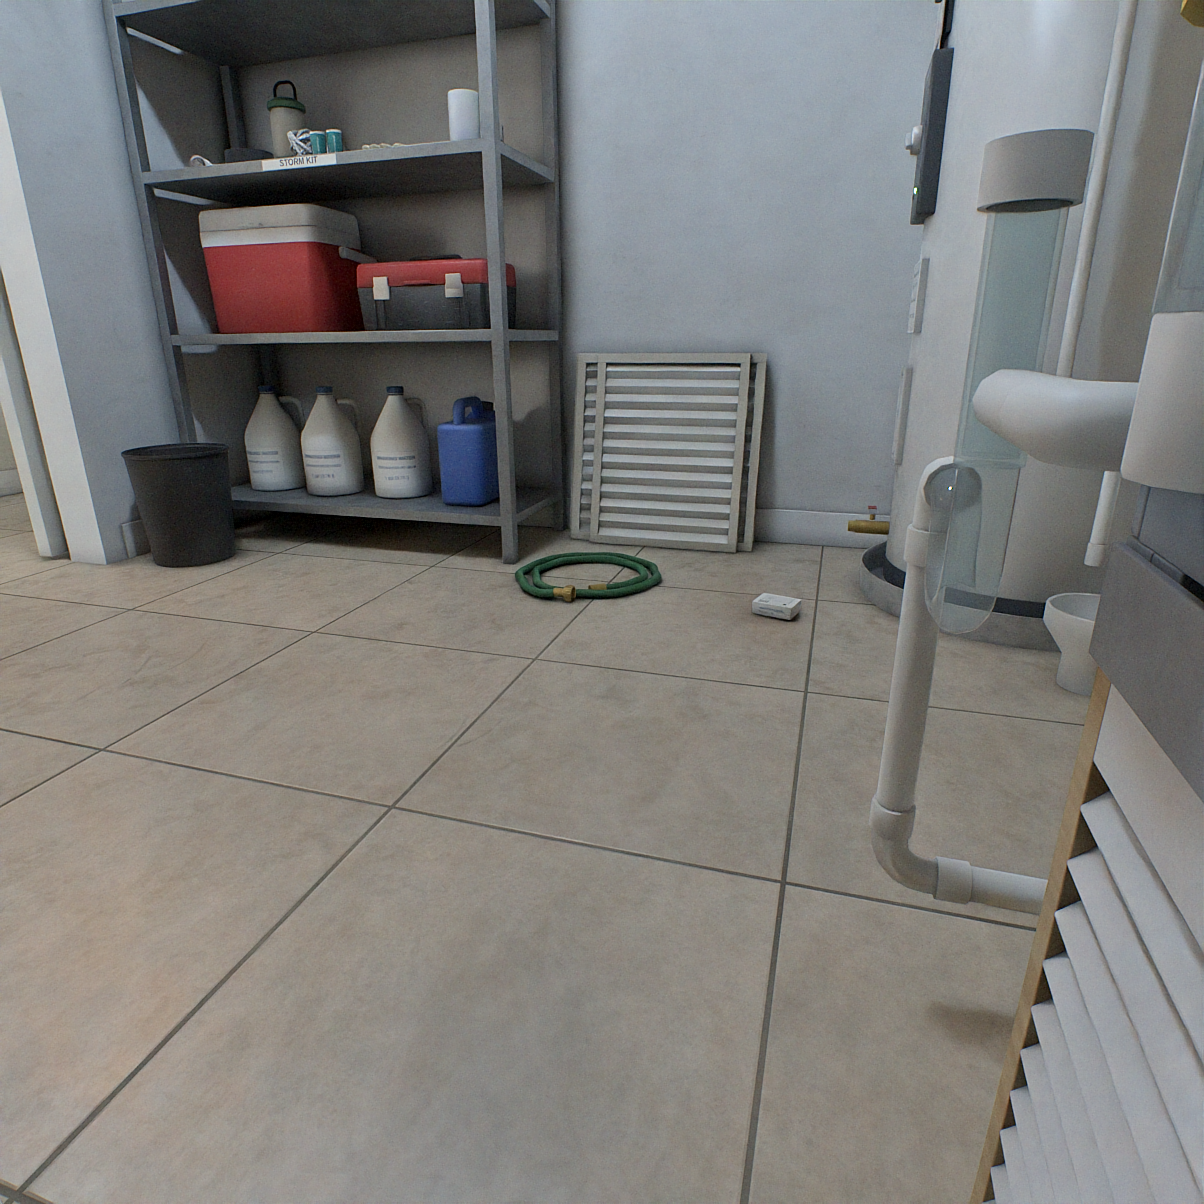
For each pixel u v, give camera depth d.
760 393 1.880
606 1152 0.510
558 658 1.308
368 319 1.878
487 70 1.514
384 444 1.985
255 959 0.673
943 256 1.331
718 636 1.399
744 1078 0.561
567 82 1.838
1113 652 0.281
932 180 1.337
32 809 0.892
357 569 1.829
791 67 1.691
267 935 0.701
